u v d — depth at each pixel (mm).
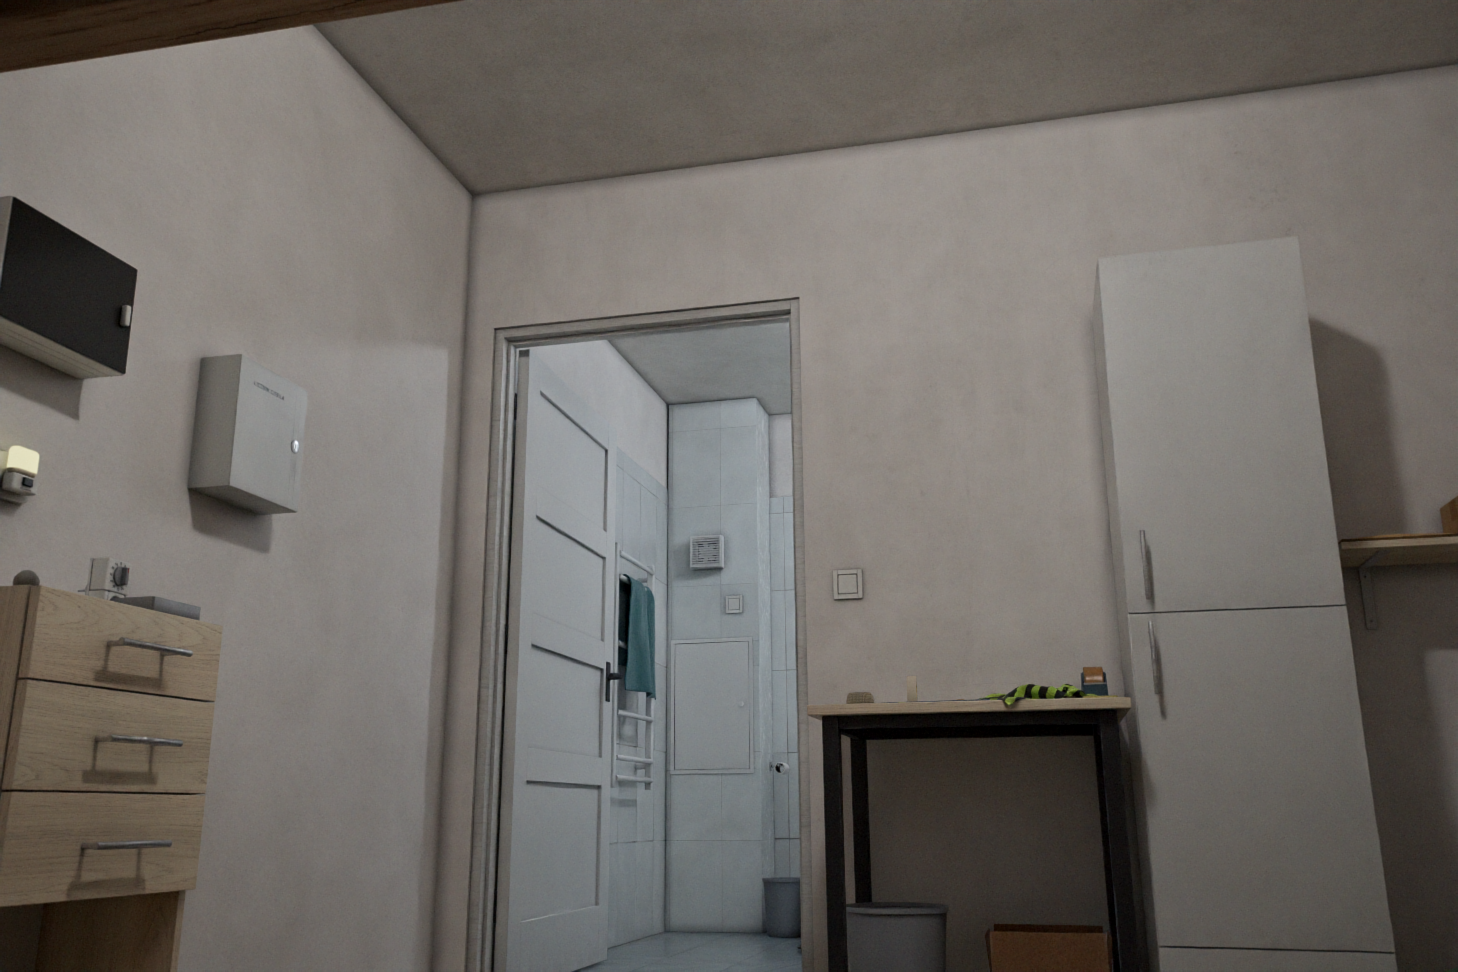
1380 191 3559
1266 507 3020
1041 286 3725
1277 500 3018
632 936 5373
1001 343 3711
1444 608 3260
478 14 3327
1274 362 3099
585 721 4580
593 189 4174
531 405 4209
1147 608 3028
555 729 4280
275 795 2976
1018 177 3826
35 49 285
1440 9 3353
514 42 3446
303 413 3009
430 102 3730
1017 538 3560
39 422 2347
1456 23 3413
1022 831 3368
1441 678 3222
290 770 3040
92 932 2208
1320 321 3510
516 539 4066
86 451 2457
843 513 3699
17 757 1842
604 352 5536
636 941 5360
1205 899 2846
